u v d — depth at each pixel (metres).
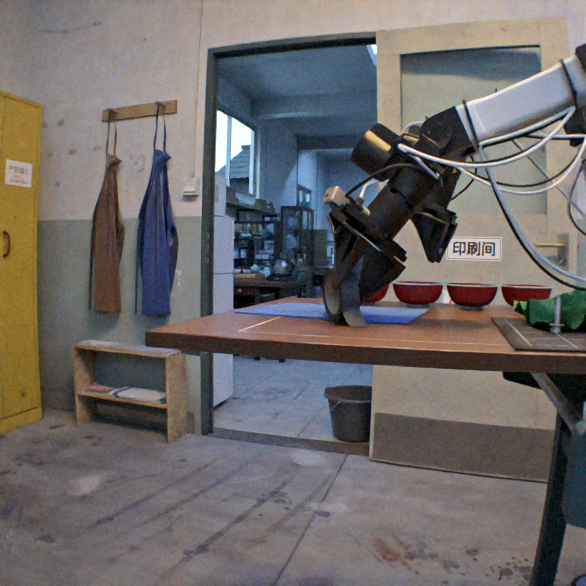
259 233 6.716
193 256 2.691
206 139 2.647
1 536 1.506
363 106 6.545
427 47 2.195
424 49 2.202
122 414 2.841
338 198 0.774
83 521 1.694
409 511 1.869
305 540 1.665
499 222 2.102
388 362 0.531
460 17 2.246
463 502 1.922
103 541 1.574
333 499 1.988
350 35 2.407
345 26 2.409
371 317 0.770
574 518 0.434
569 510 0.435
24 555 1.418
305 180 9.811
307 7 2.459
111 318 2.859
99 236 2.699
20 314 2.636
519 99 0.627
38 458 2.223
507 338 0.569
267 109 6.921
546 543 1.025
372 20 2.369
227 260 3.283
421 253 2.256
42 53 2.964
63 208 2.934
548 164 1.999
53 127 2.943
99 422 2.826
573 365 0.476
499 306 1.002
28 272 2.690
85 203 2.884
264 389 3.741
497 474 2.129
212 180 2.691
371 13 2.369
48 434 2.557
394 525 1.763
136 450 2.441
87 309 2.908
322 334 0.612
